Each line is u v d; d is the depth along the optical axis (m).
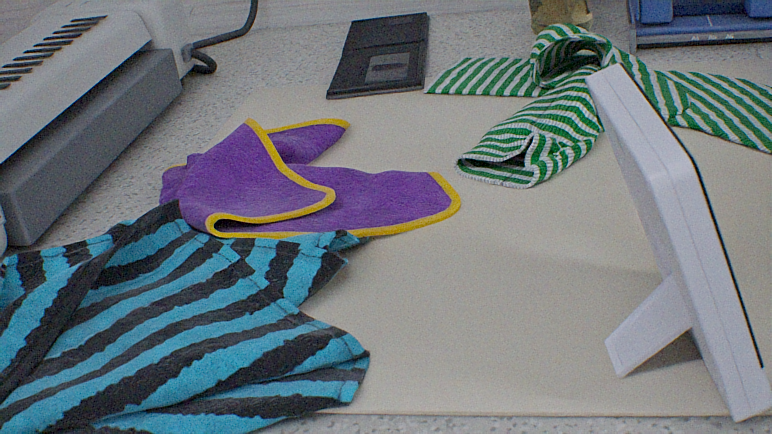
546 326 0.399
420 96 0.661
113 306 0.417
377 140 0.602
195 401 0.375
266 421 0.363
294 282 0.430
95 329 0.405
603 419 0.346
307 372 0.385
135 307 0.414
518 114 0.574
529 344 0.390
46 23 0.702
